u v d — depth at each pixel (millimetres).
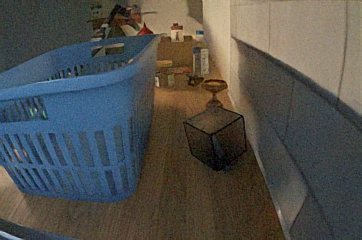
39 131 249
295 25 228
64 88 210
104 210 314
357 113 134
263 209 302
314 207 196
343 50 144
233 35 602
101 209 316
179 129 535
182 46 1038
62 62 604
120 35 1825
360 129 130
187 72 964
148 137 508
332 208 161
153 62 509
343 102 153
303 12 201
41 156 274
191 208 318
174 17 1793
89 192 344
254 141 452
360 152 129
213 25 1112
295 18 224
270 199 319
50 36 1850
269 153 358
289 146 276
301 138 240
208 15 1321
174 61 1071
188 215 306
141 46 619
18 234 244
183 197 340
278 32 285
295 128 257
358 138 133
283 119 296
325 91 183
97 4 1669
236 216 297
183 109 637
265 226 273
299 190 238
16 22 1744
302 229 215
